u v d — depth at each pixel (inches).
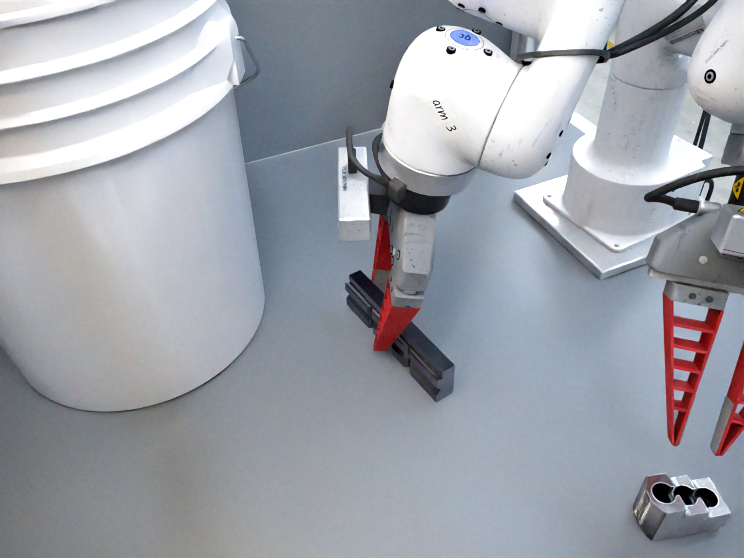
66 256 18.44
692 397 18.26
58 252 18.29
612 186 27.54
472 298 27.51
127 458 22.38
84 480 21.81
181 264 20.67
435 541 19.73
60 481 21.82
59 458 22.49
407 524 20.17
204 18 18.02
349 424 23.03
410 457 21.93
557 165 34.82
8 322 20.68
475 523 20.10
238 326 24.72
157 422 23.45
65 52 14.97
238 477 21.64
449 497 20.78
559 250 29.60
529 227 30.95
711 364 24.33
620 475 21.10
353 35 34.24
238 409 23.72
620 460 21.50
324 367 25.03
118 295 19.97
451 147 17.58
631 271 28.34
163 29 16.33
